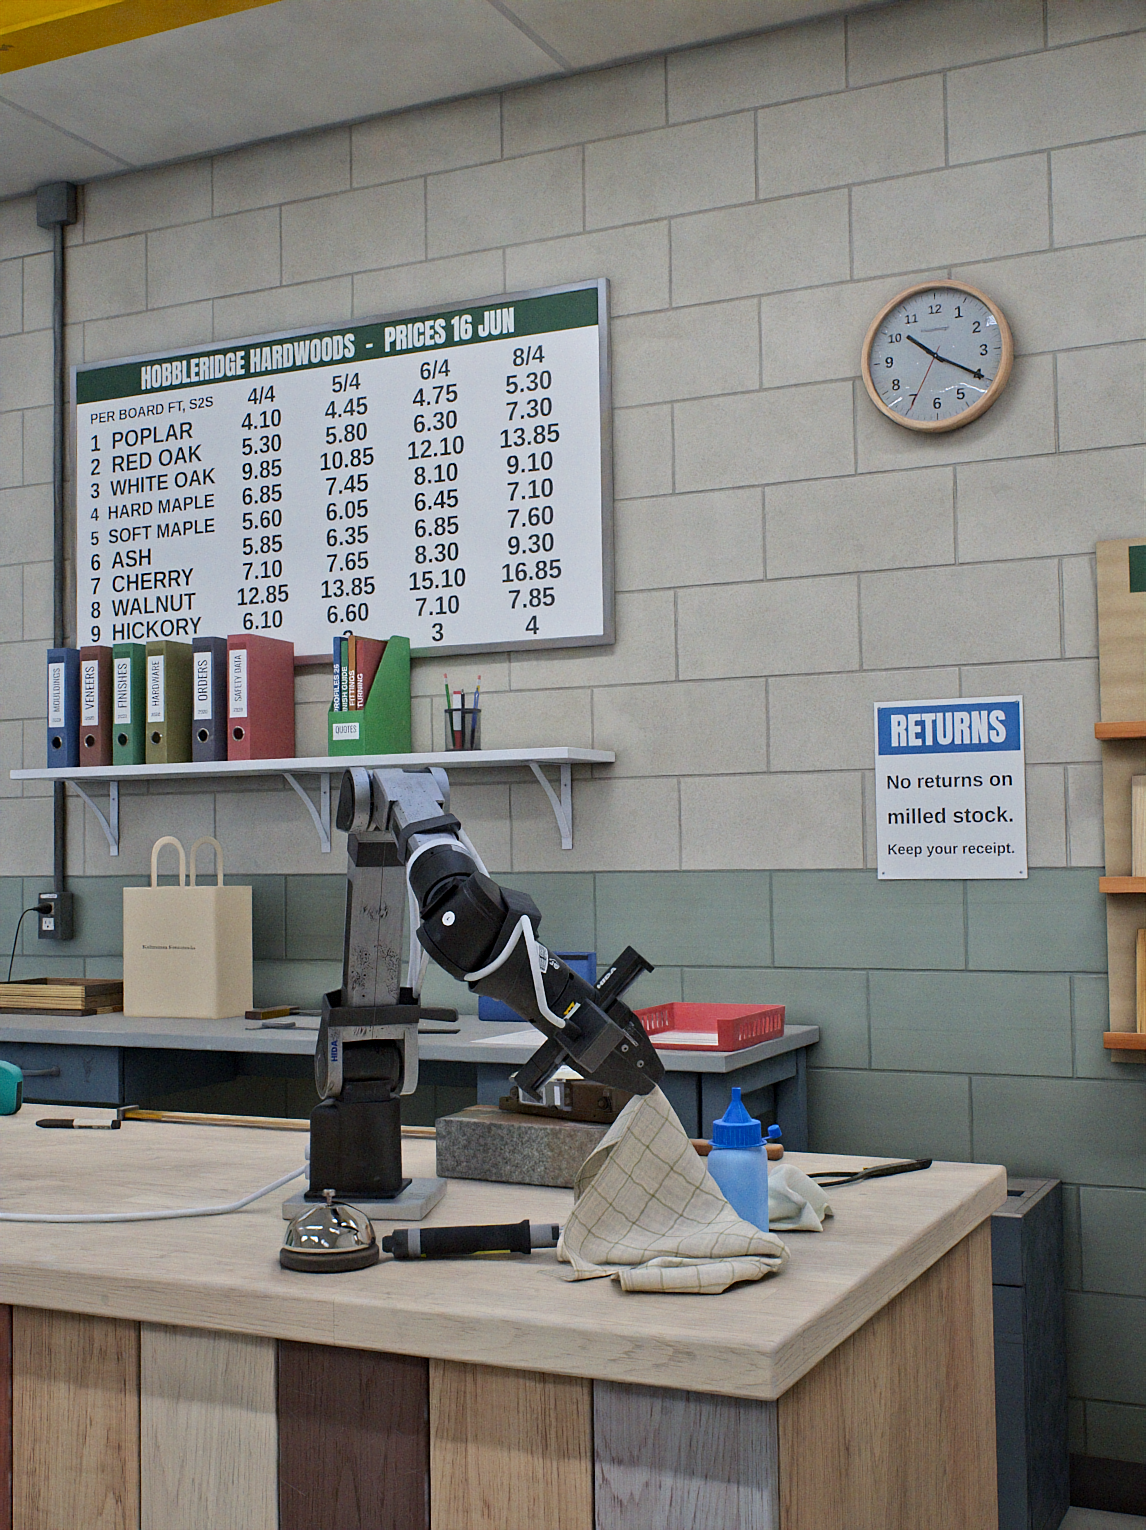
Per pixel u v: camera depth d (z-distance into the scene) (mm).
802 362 3751
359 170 4250
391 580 4146
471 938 1437
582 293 3959
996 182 3587
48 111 4163
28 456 4663
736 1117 1573
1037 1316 3209
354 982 1737
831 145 3741
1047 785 3499
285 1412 1469
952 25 3638
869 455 3680
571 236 3998
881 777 3639
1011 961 3517
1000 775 3535
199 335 4437
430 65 3948
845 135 3728
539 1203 1774
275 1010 4022
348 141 4266
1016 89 3577
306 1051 3567
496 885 1481
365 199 4239
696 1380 1281
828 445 3719
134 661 4214
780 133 3791
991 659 3556
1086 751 3469
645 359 3908
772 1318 1330
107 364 4531
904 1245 1573
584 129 3993
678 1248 1472
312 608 4238
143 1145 2163
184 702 4226
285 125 4262
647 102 3929
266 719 4126
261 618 4301
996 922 3532
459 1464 1398
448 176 4142
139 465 4479
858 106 3718
